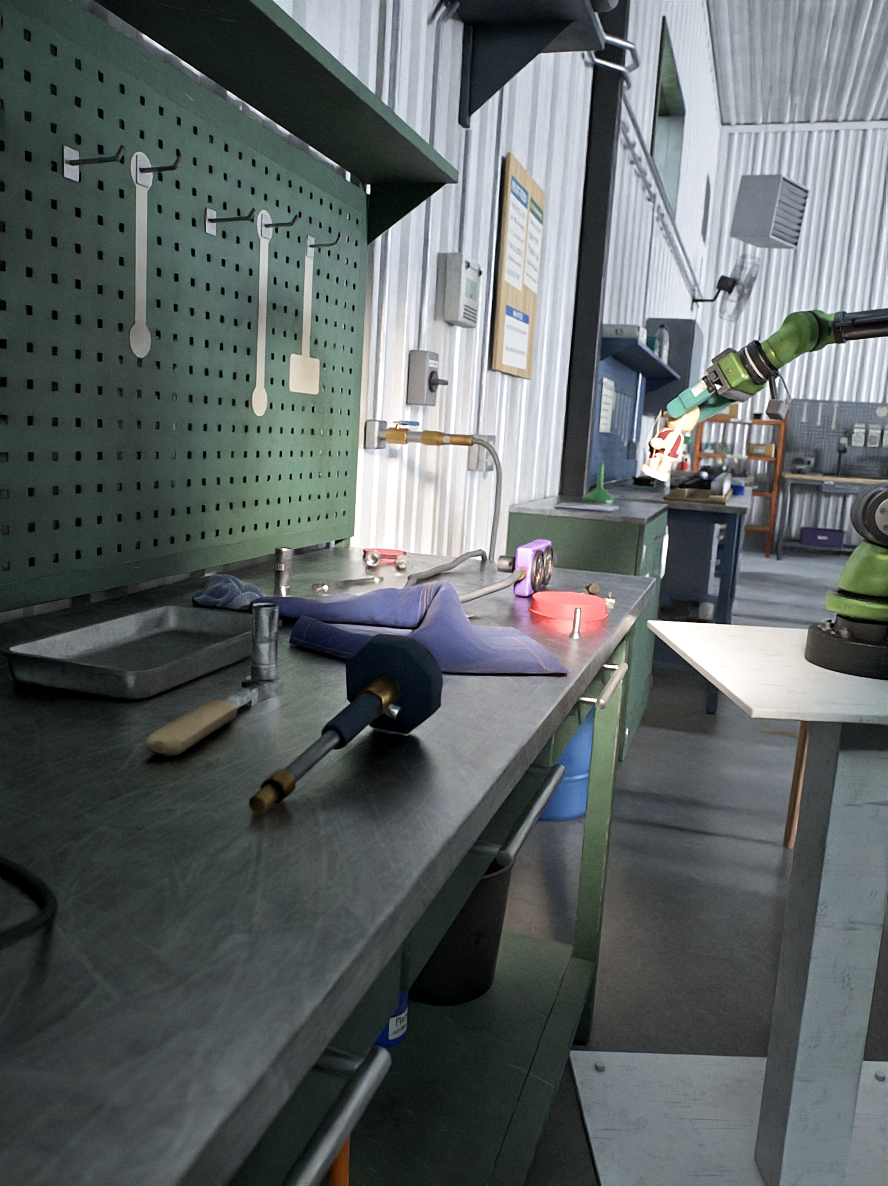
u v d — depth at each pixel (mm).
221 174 1315
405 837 571
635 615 1453
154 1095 343
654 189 5882
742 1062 1791
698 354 6566
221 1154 335
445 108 2264
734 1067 1775
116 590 1277
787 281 10266
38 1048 364
